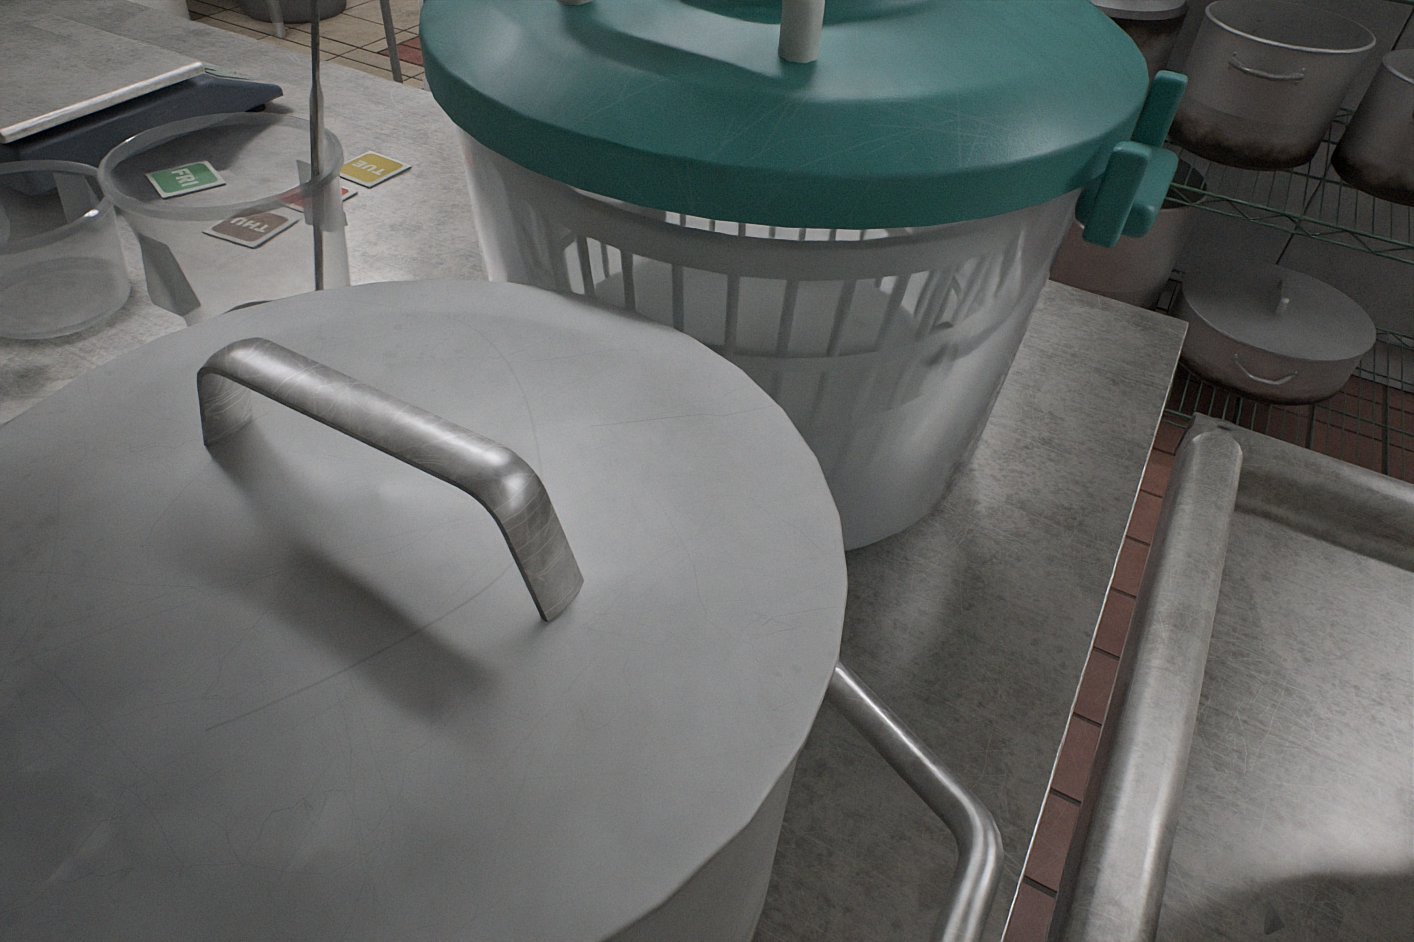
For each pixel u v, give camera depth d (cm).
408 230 73.1
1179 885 41.6
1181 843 43.1
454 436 20.8
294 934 16.9
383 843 17.9
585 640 21.4
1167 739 43.1
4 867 17.5
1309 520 58.9
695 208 32.7
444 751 19.2
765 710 20.9
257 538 22.6
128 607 21.3
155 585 21.7
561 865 18.1
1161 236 184.1
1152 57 167.1
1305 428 206.4
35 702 19.7
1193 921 40.5
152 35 100.2
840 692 26.4
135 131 76.9
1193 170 194.9
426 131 86.4
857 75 33.4
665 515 24.5
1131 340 67.2
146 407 26.8
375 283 32.7
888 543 51.2
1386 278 207.2
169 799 18.3
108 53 79.6
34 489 24.3
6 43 80.0
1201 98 164.8
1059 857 131.4
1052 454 57.4
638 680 20.9
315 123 46.2
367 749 19.1
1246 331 184.5
